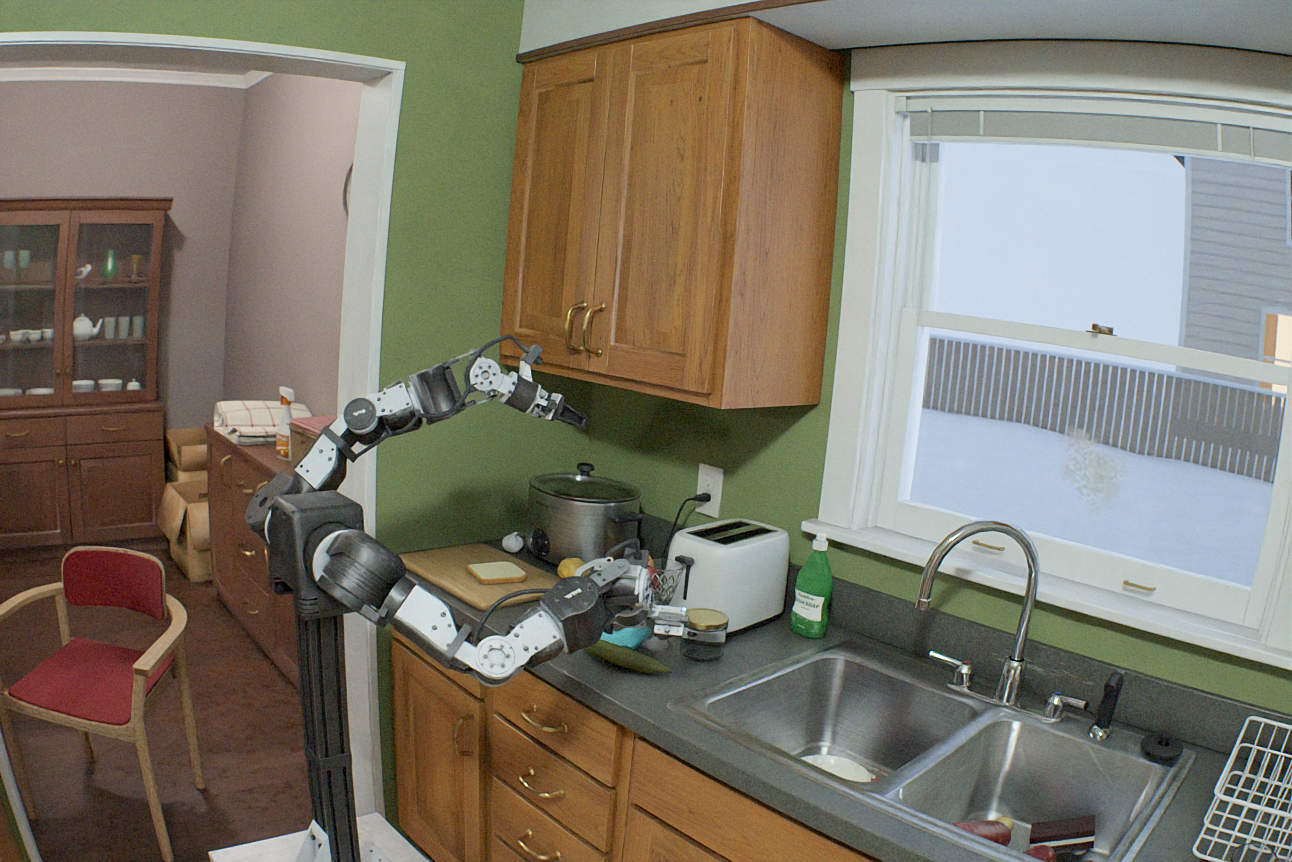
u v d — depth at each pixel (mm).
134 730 1875
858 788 1185
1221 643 1194
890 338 1795
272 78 4385
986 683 1561
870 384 1794
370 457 2021
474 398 2196
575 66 1918
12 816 1458
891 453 1835
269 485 1418
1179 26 1092
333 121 3708
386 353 2013
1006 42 1464
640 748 1443
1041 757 1354
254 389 4563
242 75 4641
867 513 1854
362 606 1156
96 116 4130
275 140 4298
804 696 1657
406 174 1959
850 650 1714
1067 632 1474
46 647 3024
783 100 1658
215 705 2910
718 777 1277
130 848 1950
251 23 1622
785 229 1721
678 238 1714
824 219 1799
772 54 1617
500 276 2184
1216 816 994
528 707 1651
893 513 1837
